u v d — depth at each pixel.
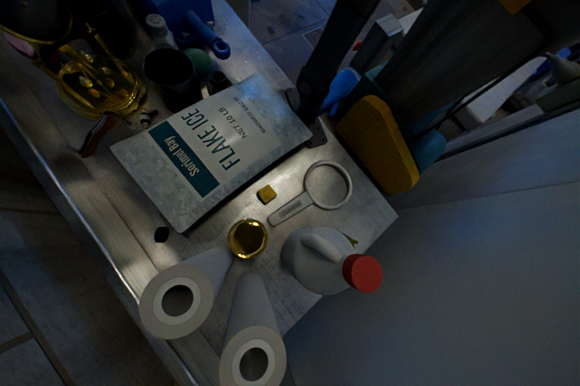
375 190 0.519
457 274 0.479
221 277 0.216
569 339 0.274
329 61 0.334
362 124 0.573
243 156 0.370
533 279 0.365
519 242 0.445
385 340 0.454
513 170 0.689
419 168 0.578
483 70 0.348
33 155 0.283
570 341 0.272
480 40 0.329
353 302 0.642
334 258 0.245
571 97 0.450
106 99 0.394
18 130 0.286
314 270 0.273
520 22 0.285
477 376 0.303
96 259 0.270
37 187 0.346
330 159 0.511
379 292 0.603
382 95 0.517
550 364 0.266
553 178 0.541
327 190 0.487
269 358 0.161
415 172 0.556
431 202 0.879
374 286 0.209
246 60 0.527
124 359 0.281
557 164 0.576
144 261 0.345
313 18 1.877
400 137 0.533
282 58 1.674
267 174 0.461
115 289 0.267
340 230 0.469
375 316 0.533
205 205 0.358
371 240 0.481
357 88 0.563
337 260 0.244
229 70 0.507
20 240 0.262
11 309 0.208
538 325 0.307
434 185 1.016
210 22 0.497
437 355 0.361
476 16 0.316
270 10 1.777
